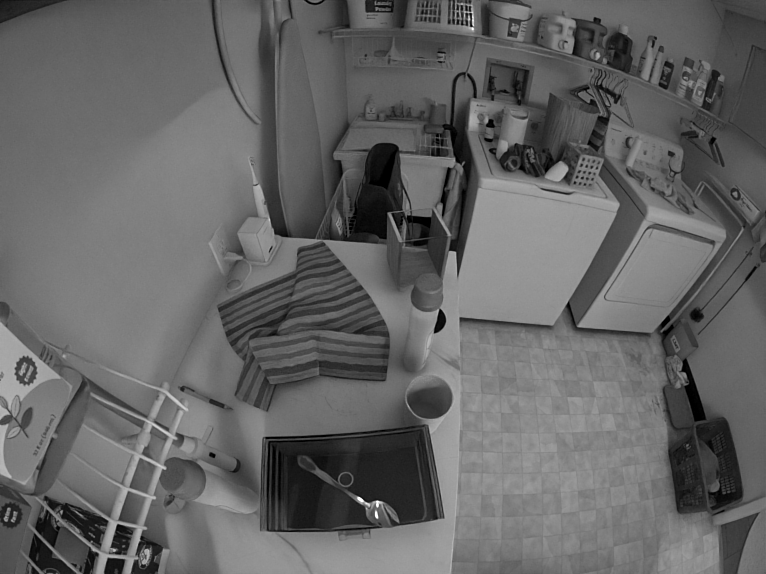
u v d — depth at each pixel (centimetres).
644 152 135.6
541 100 155.4
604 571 82.9
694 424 98.1
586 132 110.8
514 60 142.1
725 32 70.7
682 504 88.5
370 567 36.3
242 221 82.3
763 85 57.5
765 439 63.5
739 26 57.5
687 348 135.0
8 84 15.7
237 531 39.1
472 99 146.9
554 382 152.3
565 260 137.8
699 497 84.2
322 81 128.5
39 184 24.8
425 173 145.8
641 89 128.2
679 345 143.1
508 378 156.2
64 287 31.2
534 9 117.1
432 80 161.5
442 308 69.1
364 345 62.0
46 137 24.0
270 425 52.0
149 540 32.9
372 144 145.9
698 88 96.4
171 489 25.6
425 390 51.6
